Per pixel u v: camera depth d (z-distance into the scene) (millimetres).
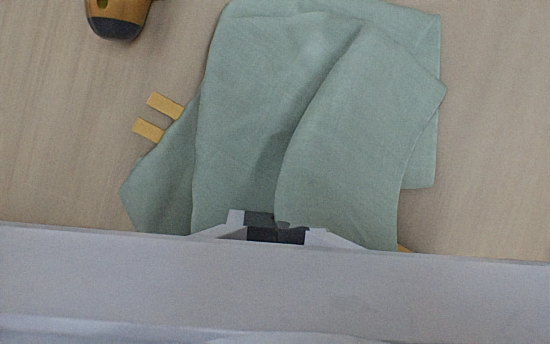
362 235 168
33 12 231
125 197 212
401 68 192
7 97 236
